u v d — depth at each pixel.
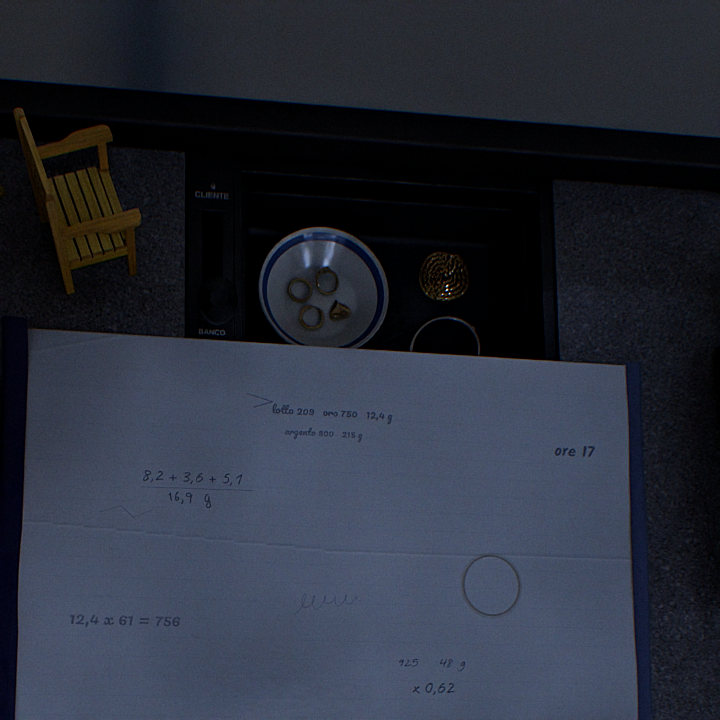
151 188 0.483
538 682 0.475
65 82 0.457
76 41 0.428
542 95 0.466
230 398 0.470
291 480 0.469
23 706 0.441
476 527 0.479
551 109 0.477
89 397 0.461
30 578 0.448
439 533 0.476
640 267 0.514
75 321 0.470
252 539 0.463
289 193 0.516
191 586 0.457
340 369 0.479
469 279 0.560
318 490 0.470
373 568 0.470
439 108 0.477
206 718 0.451
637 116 0.483
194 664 0.453
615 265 0.512
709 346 0.514
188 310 0.479
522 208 0.526
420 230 0.550
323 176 0.497
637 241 0.516
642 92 0.464
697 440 0.507
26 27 0.419
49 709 0.442
